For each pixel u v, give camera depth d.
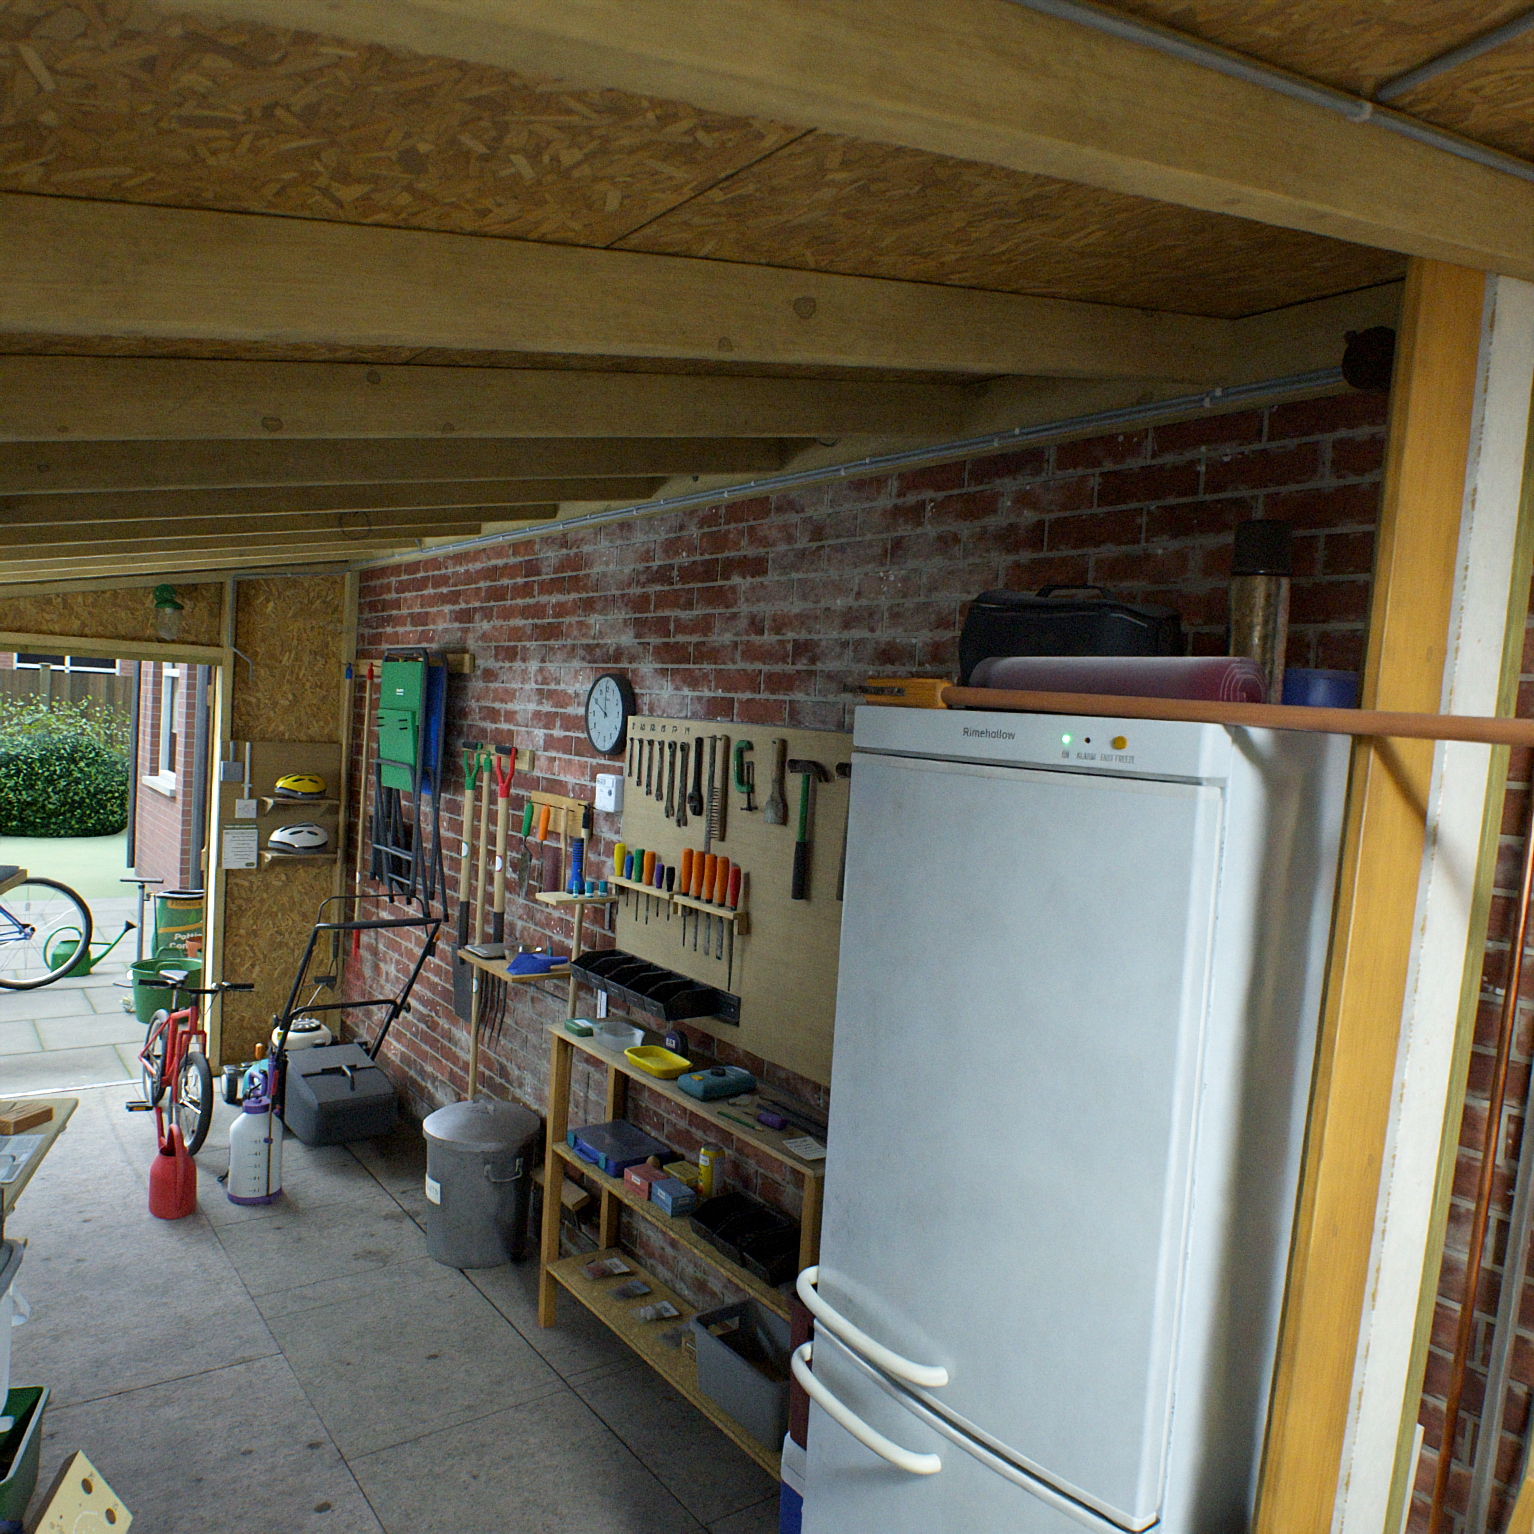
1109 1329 1.363
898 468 2.576
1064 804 1.419
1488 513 1.290
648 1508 2.659
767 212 1.161
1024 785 1.466
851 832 1.758
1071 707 1.458
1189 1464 1.386
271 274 1.035
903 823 1.646
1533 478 1.355
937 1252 1.566
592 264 1.221
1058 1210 1.416
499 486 3.099
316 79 0.780
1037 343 1.636
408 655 4.768
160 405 1.528
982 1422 1.497
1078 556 2.220
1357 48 0.870
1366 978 1.229
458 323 1.141
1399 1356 1.393
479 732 4.437
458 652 4.617
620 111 0.882
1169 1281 1.329
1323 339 1.789
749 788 2.959
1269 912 1.393
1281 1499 1.250
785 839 2.857
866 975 1.711
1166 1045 1.320
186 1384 3.005
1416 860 1.270
